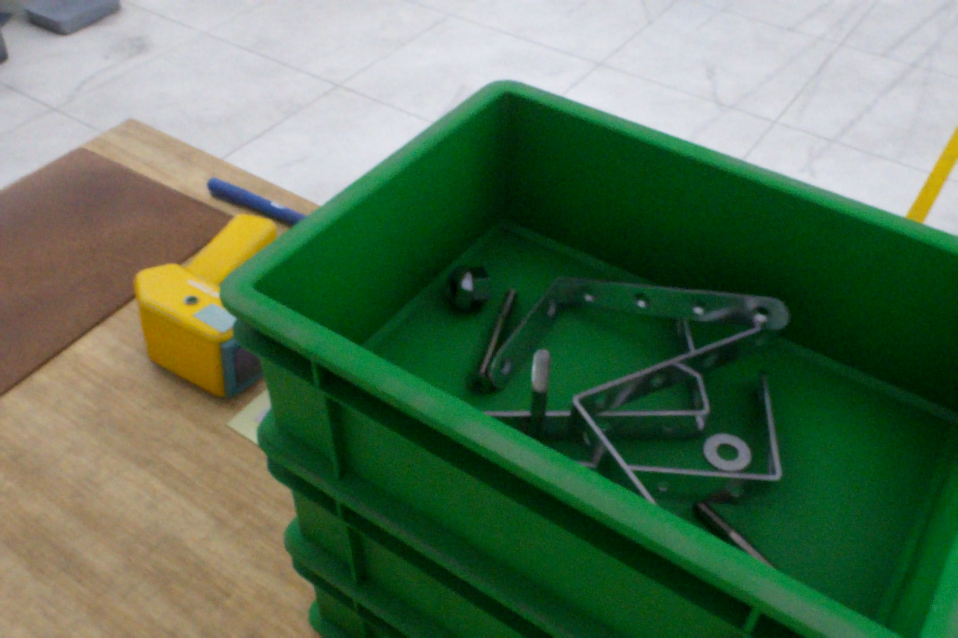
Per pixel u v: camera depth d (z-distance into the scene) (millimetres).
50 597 587
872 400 456
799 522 404
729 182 445
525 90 493
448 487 373
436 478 374
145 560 607
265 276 384
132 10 3192
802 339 475
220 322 673
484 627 433
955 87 2882
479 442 320
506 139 513
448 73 2904
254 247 789
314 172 2504
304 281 409
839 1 3317
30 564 604
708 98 2814
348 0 3271
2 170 2492
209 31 3087
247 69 2905
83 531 622
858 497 414
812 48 3056
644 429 432
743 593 281
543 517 326
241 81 2851
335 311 440
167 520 629
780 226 443
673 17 3207
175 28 3099
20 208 875
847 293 443
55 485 649
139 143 963
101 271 811
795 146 2628
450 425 325
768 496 394
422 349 478
